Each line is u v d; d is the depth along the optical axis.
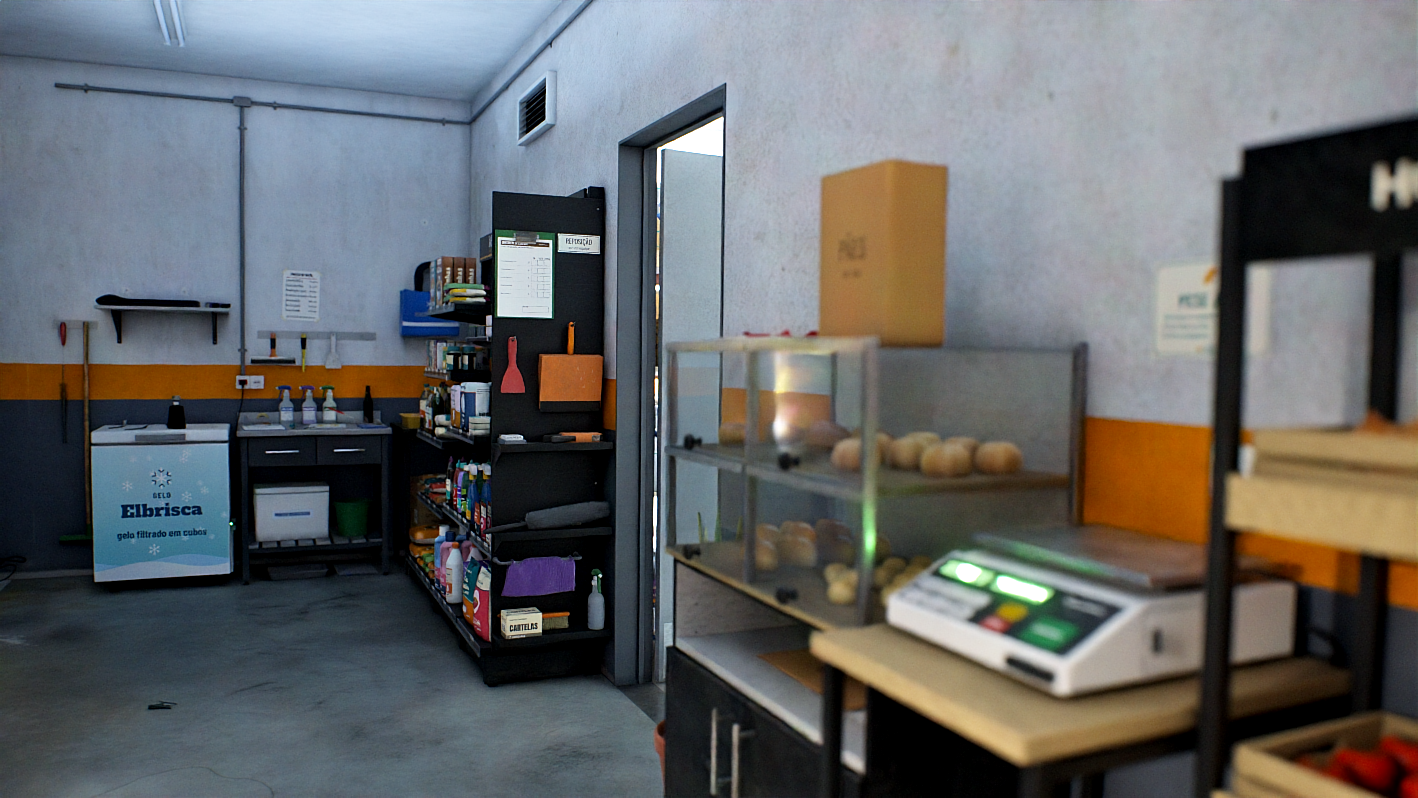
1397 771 1.128
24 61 5.400
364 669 4.089
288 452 5.529
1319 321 1.327
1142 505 1.601
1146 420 1.593
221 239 5.860
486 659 3.892
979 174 1.954
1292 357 1.363
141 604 5.042
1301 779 1.049
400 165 6.256
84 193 5.556
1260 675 1.261
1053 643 1.192
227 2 4.556
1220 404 1.111
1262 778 1.091
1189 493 1.519
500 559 3.882
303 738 3.342
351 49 5.284
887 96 2.233
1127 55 1.617
